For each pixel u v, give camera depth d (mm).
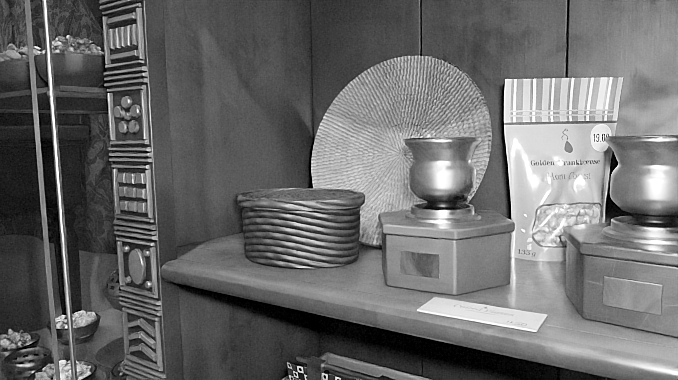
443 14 651
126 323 561
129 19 504
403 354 733
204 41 611
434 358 707
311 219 478
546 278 440
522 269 470
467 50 639
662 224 342
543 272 458
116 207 546
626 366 293
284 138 732
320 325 811
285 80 727
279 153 725
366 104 625
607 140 354
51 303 559
